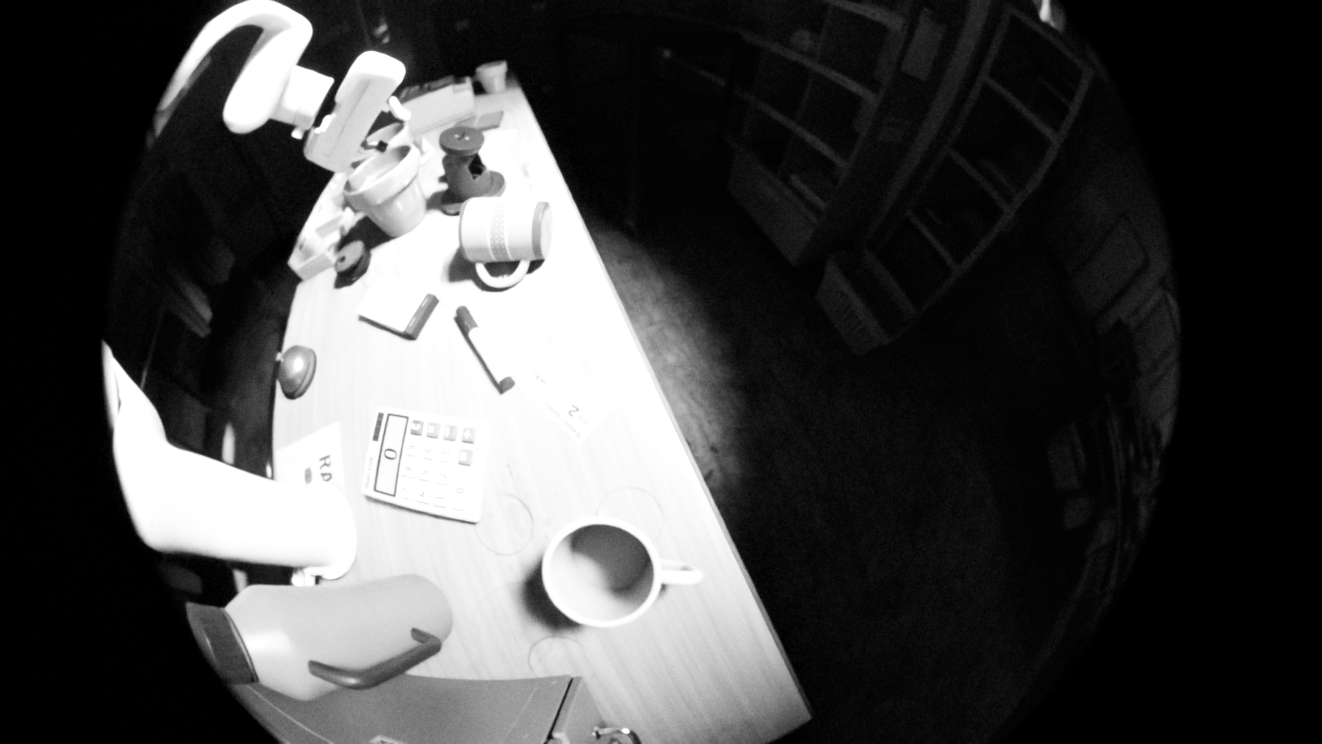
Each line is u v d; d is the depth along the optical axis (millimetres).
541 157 562
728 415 1268
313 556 172
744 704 178
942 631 689
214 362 1182
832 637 803
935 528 980
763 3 1032
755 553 1007
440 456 275
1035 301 1816
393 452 271
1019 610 542
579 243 443
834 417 1265
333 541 206
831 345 1439
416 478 264
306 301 391
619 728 138
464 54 1242
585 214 1814
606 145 2237
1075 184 1359
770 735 150
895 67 591
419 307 366
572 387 341
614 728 138
